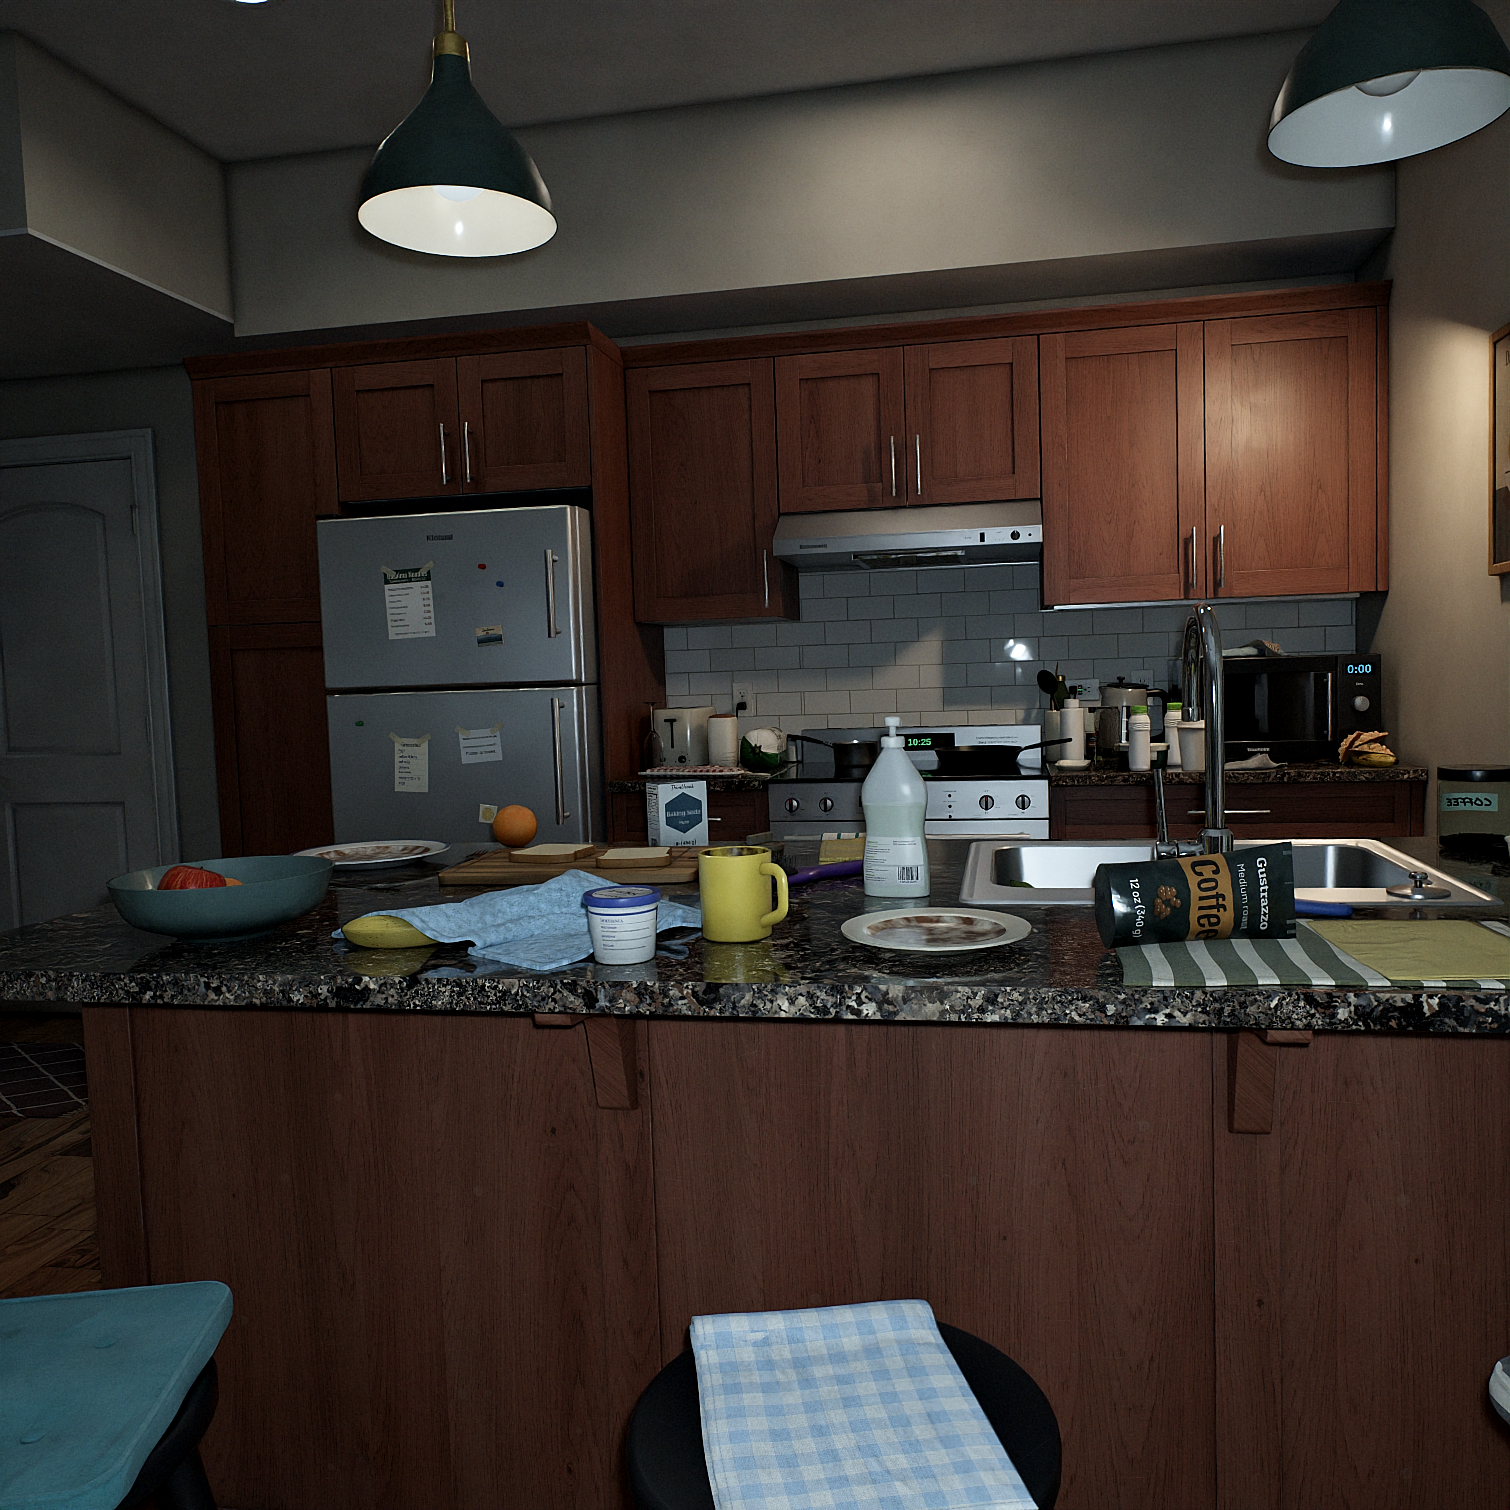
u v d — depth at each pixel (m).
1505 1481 1.318
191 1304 1.060
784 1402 0.929
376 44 3.107
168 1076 1.598
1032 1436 0.887
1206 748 1.460
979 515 3.425
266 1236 1.587
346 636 3.396
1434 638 2.945
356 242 3.720
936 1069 1.403
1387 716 3.322
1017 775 3.193
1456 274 2.756
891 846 1.534
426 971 1.225
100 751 4.465
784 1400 0.931
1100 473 3.415
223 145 3.654
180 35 3.034
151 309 3.646
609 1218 1.485
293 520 3.582
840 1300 1.445
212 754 4.366
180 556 4.333
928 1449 0.867
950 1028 1.397
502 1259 1.525
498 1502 1.551
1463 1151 1.302
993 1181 1.400
